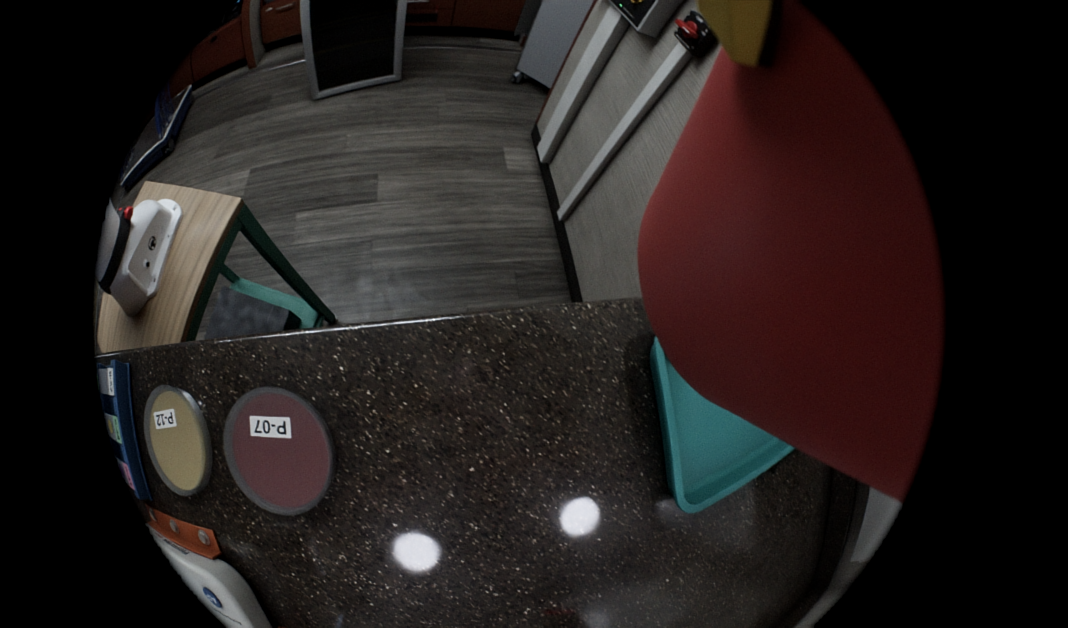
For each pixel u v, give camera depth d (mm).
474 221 1286
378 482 202
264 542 159
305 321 885
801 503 300
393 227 1192
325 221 1124
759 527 272
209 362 183
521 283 1268
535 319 264
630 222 891
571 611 205
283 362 204
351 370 218
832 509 309
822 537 303
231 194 1025
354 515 190
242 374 191
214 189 1001
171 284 312
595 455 248
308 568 165
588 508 235
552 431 244
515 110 1523
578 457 244
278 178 1106
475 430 230
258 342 201
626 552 231
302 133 1186
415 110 1369
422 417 223
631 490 247
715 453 276
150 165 817
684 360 66
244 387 189
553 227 1375
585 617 205
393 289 1134
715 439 280
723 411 290
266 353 201
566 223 1273
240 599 105
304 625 141
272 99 1185
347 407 210
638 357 281
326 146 1202
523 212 1356
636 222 865
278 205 1082
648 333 290
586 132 1028
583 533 228
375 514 195
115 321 240
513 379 247
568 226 1260
